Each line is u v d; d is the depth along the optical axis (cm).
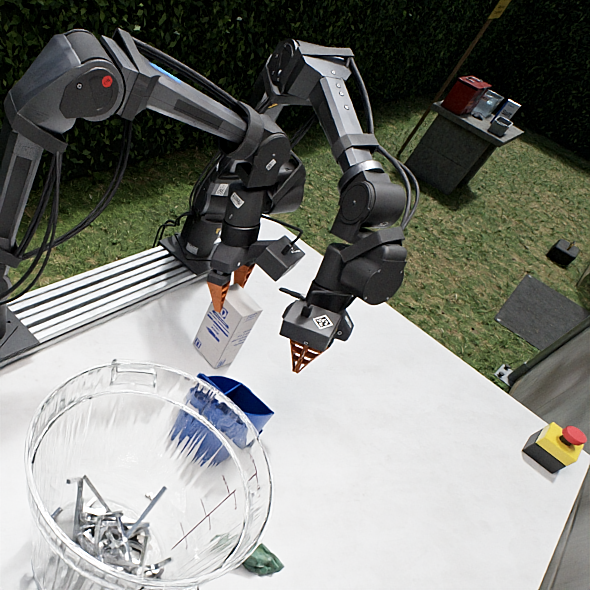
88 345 86.7
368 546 75.5
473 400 104.8
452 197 387.5
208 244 102.6
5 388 76.6
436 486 86.8
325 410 91.6
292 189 71.3
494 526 84.4
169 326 95.1
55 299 88.8
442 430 96.3
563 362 203.2
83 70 47.9
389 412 95.7
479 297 297.3
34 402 76.4
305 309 63.7
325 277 66.8
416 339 113.6
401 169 62.4
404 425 94.5
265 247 73.4
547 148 551.6
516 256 348.3
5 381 77.5
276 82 71.9
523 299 309.2
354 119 64.7
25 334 79.6
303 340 65.5
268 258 72.0
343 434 88.9
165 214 264.4
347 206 62.3
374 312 116.2
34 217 58.7
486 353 261.0
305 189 324.4
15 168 55.3
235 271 84.0
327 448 85.9
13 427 72.7
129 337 90.5
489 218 379.7
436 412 99.3
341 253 63.0
